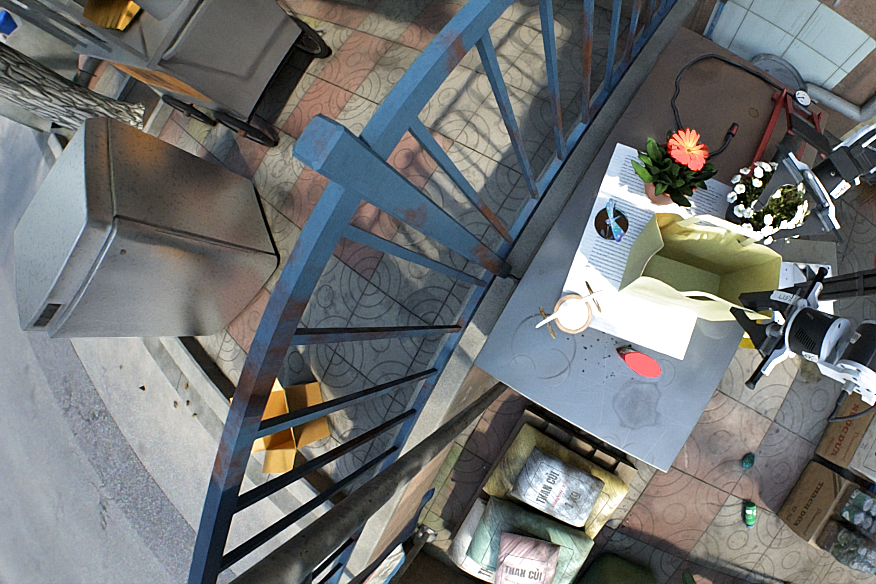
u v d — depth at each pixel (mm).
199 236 1027
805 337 322
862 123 1351
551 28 455
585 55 655
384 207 338
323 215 279
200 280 1091
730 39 1409
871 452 1061
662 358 728
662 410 716
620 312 737
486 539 1038
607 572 1199
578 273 747
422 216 420
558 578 991
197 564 241
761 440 1404
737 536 1355
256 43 1131
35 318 544
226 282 1237
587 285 632
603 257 749
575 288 744
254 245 1354
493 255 779
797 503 1280
